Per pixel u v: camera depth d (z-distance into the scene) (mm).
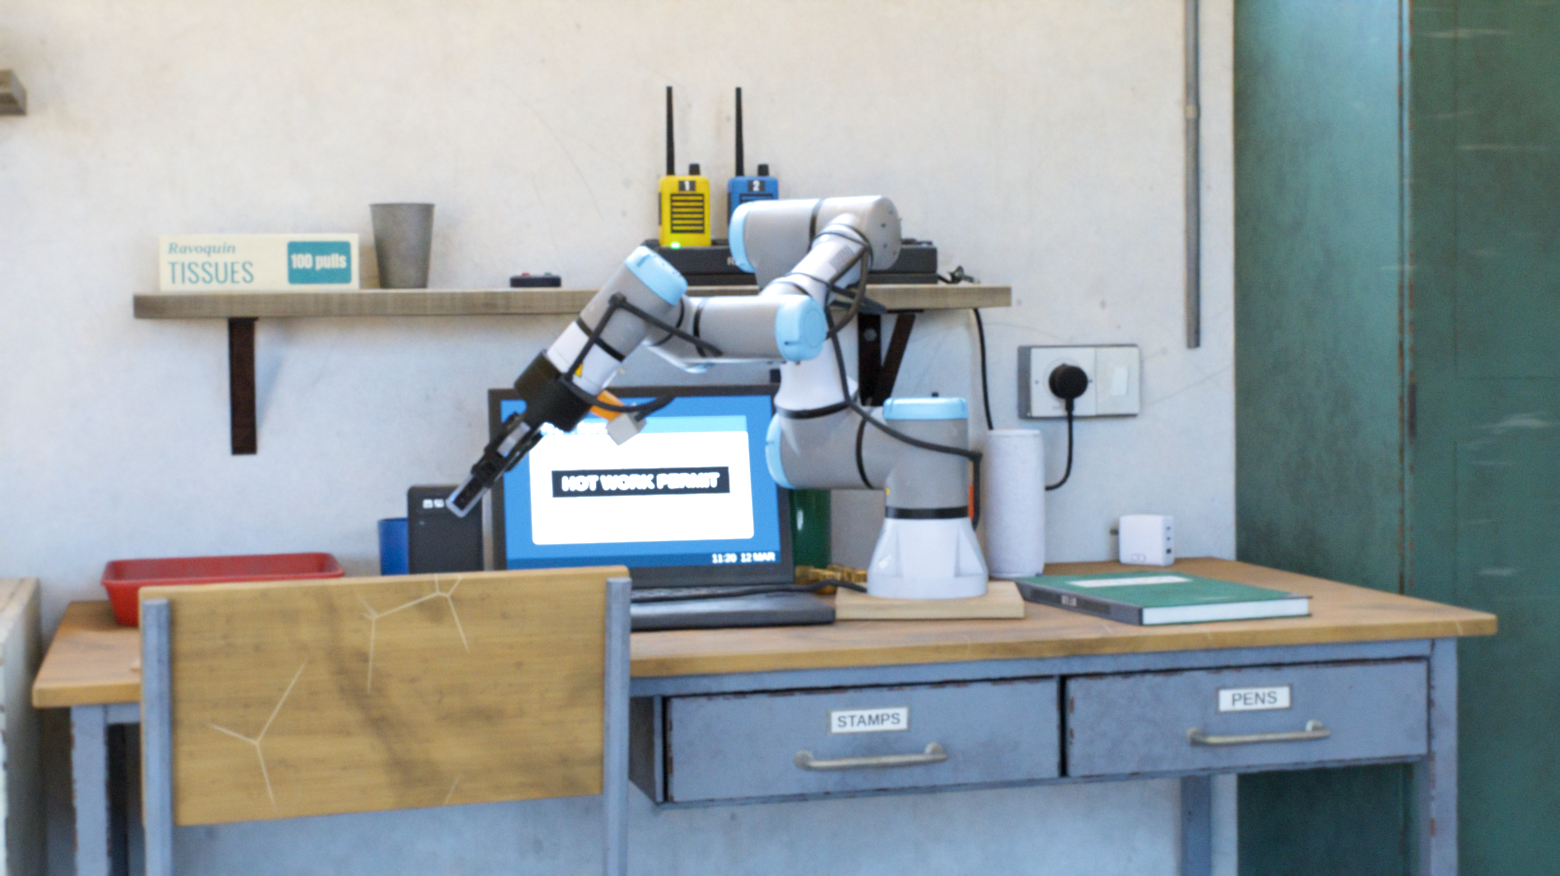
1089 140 2986
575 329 2234
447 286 2794
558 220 2824
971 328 2957
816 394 2499
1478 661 2643
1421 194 2605
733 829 2906
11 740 2193
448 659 1968
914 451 2458
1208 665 2339
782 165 2889
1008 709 2285
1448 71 2607
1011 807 2995
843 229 2369
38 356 2683
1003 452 2789
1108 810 3028
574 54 2821
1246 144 2992
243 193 2732
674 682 2206
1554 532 2660
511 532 2558
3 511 2680
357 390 2773
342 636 1937
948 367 2952
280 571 2706
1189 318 3011
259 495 2750
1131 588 2499
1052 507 2993
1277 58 2902
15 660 2269
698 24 2856
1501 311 2633
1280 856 2946
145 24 2698
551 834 2850
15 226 2672
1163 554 2920
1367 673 2378
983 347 2922
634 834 2876
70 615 2557
